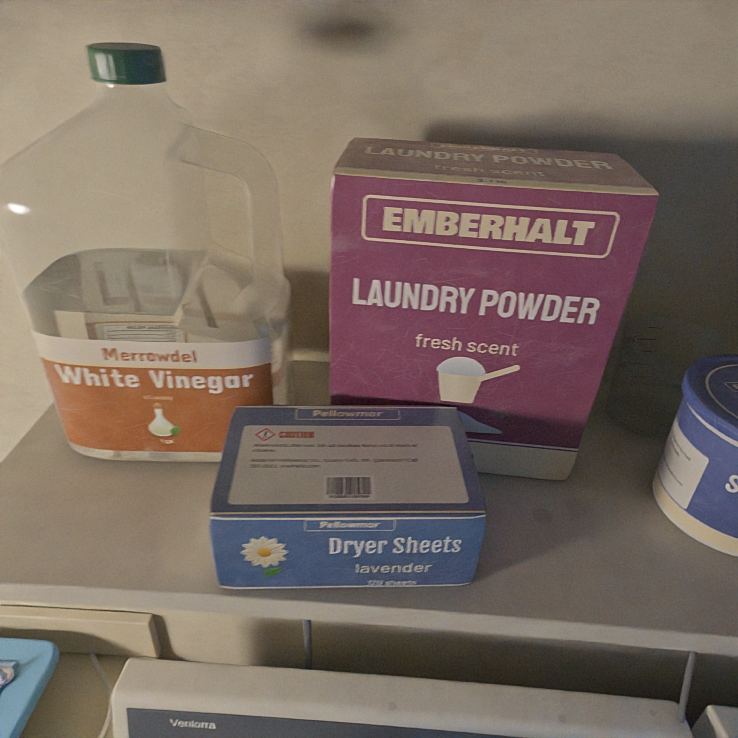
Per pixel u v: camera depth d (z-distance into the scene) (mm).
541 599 378
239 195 510
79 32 448
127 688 695
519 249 364
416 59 445
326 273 547
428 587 382
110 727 821
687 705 929
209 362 411
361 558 361
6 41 455
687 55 435
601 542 420
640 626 366
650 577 397
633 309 552
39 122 486
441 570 371
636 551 415
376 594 376
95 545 399
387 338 411
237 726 692
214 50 449
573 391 419
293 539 348
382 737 688
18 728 745
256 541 348
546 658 882
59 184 514
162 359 409
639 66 440
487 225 358
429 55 443
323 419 413
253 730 693
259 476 364
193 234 410
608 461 492
